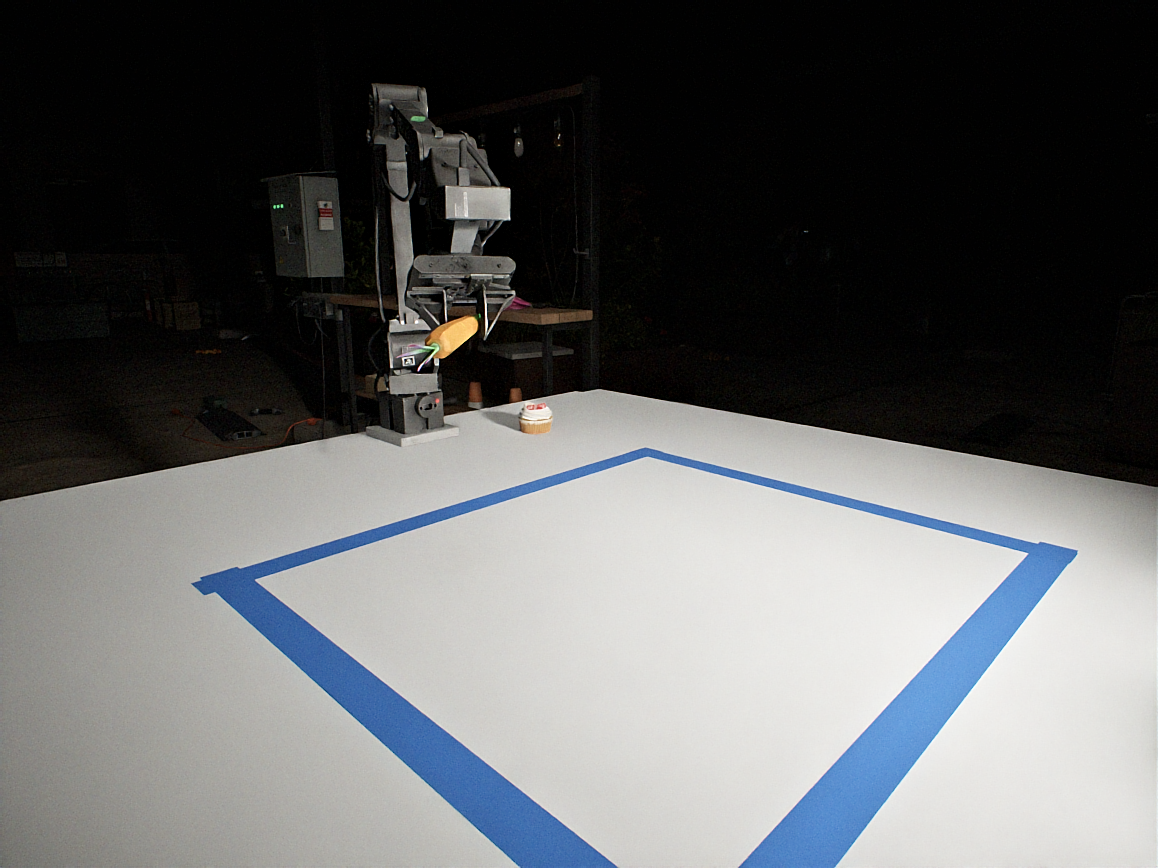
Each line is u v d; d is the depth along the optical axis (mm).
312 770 474
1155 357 3884
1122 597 710
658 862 402
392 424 1311
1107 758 485
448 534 869
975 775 469
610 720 524
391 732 510
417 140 827
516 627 654
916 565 782
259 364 7748
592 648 619
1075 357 8217
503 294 825
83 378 6893
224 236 10013
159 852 409
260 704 543
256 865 401
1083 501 983
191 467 1151
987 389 6314
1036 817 434
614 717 527
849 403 5735
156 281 13575
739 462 1165
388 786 459
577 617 671
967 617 671
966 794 453
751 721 523
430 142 828
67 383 6631
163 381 6731
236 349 8943
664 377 5644
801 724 519
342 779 466
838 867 399
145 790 456
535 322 2703
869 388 6364
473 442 1289
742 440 1301
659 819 433
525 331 6895
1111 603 698
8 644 627
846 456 1199
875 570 770
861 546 833
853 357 8233
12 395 6077
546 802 446
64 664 596
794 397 5973
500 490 1029
